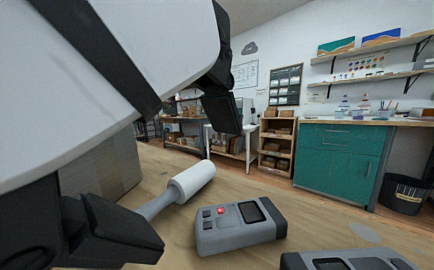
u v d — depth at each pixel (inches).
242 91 93.03
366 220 7.16
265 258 5.50
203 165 10.75
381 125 39.81
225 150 87.43
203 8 1.98
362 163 44.02
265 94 83.12
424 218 42.51
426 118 41.41
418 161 51.11
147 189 10.70
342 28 56.89
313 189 55.01
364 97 56.78
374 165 42.34
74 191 6.65
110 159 8.78
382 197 48.49
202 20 2.00
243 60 88.06
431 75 45.81
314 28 62.59
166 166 15.08
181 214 8.00
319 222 7.13
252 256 5.59
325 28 60.22
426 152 49.55
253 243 5.98
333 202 50.90
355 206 48.52
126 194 10.14
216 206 7.32
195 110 107.54
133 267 5.34
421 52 46.16
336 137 46.97
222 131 4.60
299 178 57.67
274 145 75.23
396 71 50.25
